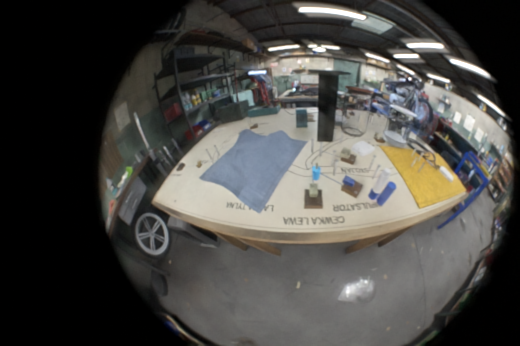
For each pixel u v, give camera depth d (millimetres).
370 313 353
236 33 1385
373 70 4008
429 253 560
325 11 664
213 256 671
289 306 469
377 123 534
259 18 1233
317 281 619
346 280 605
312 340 229
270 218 188
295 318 392
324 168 276
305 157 307
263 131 440
